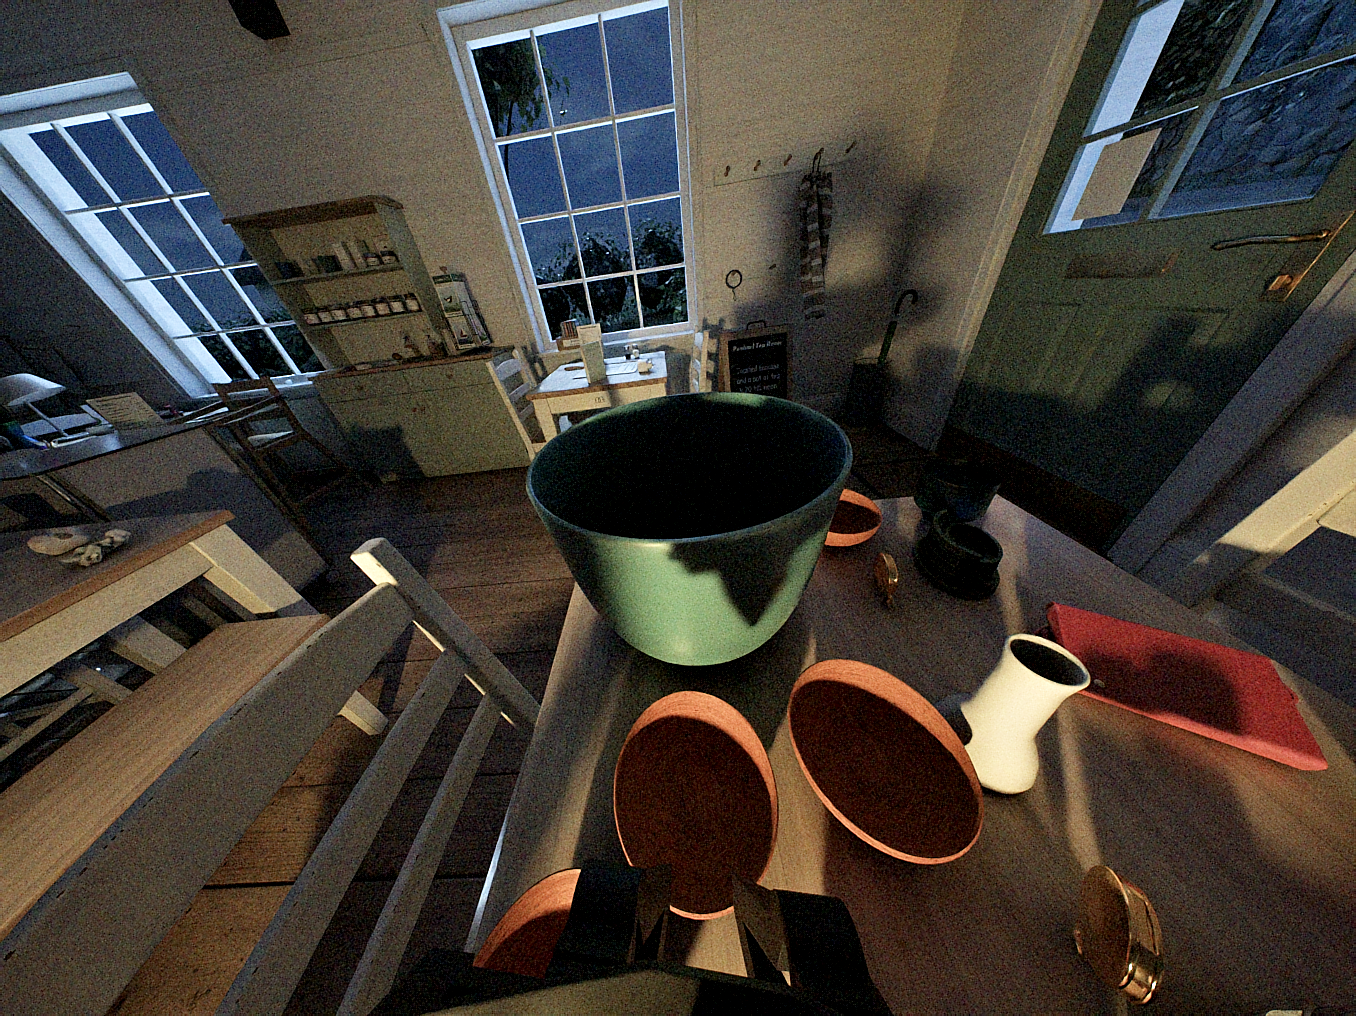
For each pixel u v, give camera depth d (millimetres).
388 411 2379
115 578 722
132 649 1104
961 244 1739
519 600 1452
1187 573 463
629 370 1731
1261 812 242
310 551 1627
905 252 2127
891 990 200
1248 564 421
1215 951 201
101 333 2481
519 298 2279
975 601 394
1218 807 246
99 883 210
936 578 412
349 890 790
